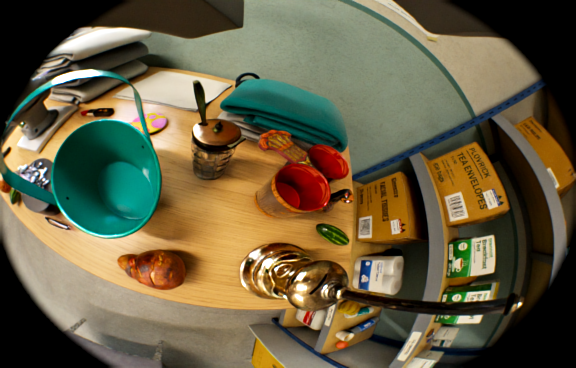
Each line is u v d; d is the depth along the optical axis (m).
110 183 0.140
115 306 0.323
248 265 0.175
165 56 0.227
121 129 0.115
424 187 0.433
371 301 0.069
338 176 0.239
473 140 0.365
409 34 0.114
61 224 0.063
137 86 0.200
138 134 0.117
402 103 0.353
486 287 0.119
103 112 0.142
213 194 0.208
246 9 0.109
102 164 0.134
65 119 0.090
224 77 0.348
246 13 0.123
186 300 0.126
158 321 0.421
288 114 0.208
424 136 0.455
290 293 0.105
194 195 0.196
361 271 0.553
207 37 0.192
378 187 0.690
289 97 0.234
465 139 0.382
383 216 0.595
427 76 0.225
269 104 0.200
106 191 0.134
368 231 0.627
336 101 0.410
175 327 0.446
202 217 0.189
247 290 0.162
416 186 0.643
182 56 0.245
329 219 0.277
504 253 0.200
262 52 0.262
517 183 0.227
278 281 0.134
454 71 0.160
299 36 0.204
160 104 0.217
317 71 0.313
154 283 0.094
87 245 0.090
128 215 0.141
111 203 0.133
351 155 0.670
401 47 0.167
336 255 0.250
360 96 0.372
